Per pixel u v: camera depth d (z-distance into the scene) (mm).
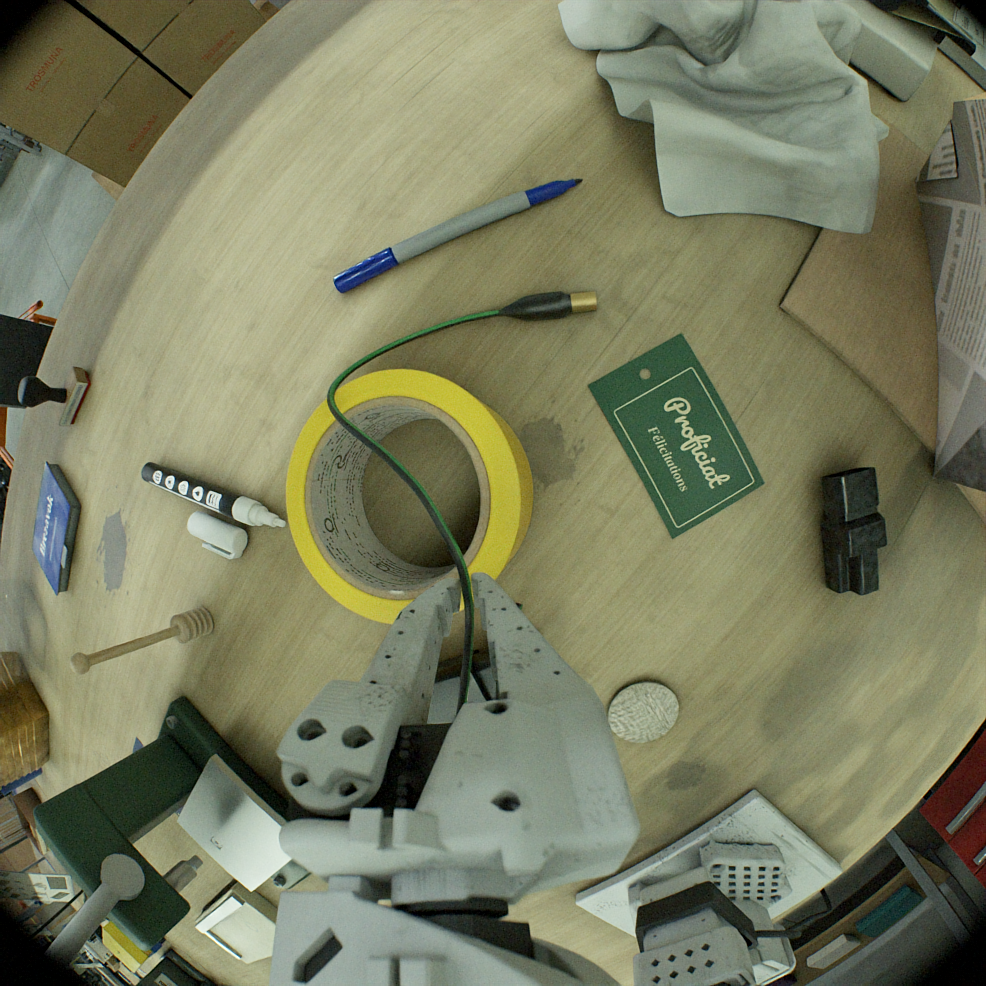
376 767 66
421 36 221
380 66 227
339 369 230
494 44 212
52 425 297
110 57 578
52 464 286
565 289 208
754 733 191
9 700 282
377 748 68
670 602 201
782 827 175
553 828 56
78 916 72
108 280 278
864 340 175
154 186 270
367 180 227
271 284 239
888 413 177
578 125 204
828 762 181
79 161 775
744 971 83
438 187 219
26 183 1941
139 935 95
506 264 213
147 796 185
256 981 291
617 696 201
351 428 149
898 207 164
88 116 682
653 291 200
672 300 198
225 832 201
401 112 224
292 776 64
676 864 187
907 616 174
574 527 209
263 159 244
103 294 279
